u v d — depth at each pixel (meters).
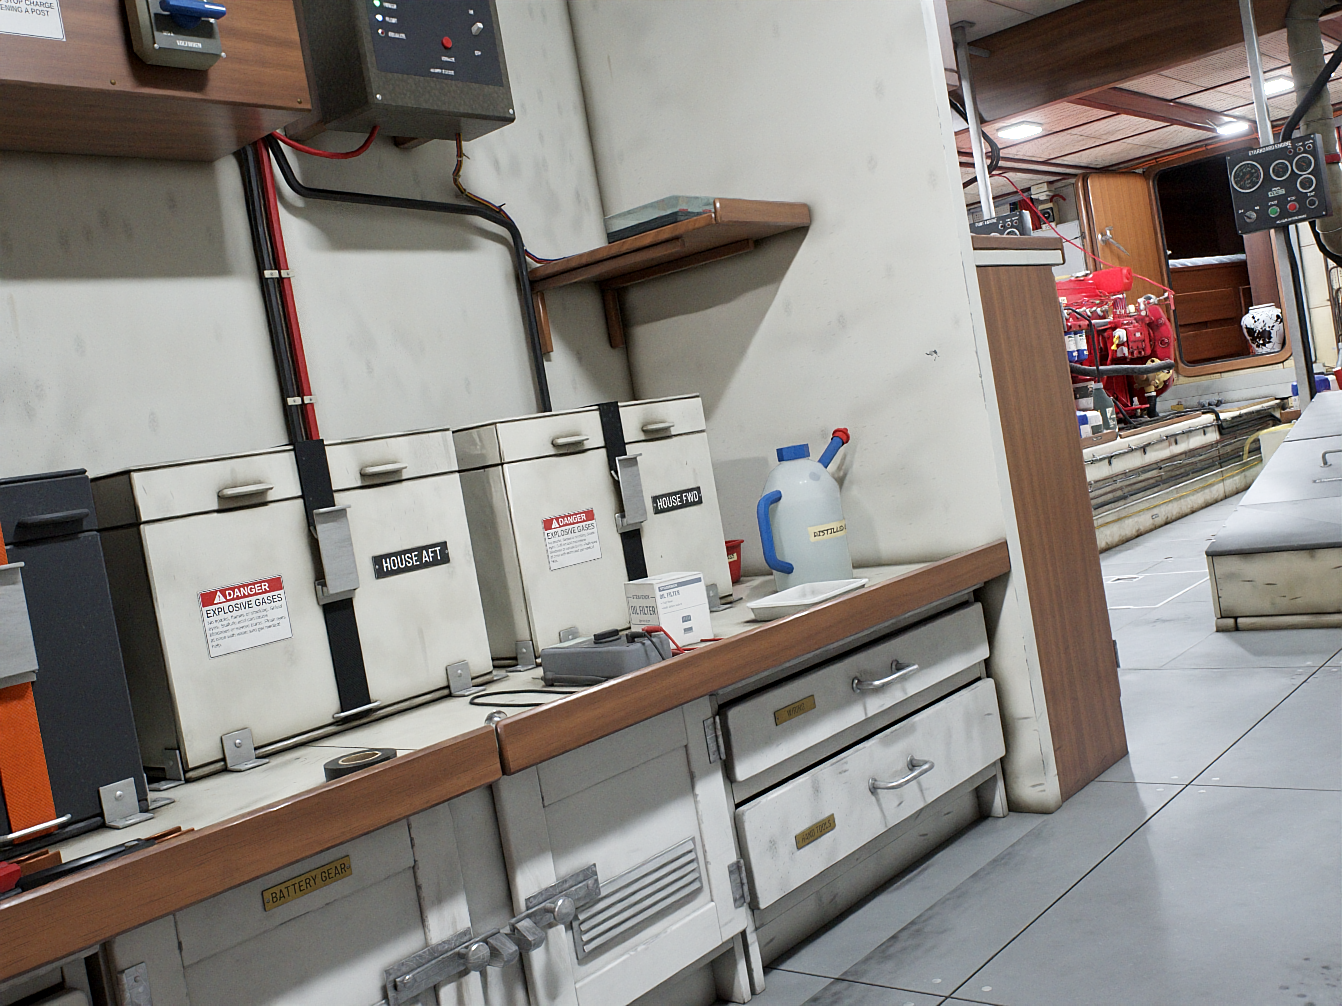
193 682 1.329
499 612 1.719
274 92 1.629
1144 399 5.927
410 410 2.039
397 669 1.517
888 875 1.848
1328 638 2.850
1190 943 1.488
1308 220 4.040
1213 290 7.394
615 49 2.348
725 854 1.501
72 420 1.641
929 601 1.802
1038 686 2.019
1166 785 2.053
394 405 2.017
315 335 1.922
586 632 1.751
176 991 1.004
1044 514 2.106
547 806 1.314
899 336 2.062
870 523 2.144
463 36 1.896
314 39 1.817
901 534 2.109
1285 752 2.116
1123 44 4.616
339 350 1.951
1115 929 1.559
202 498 1.357
